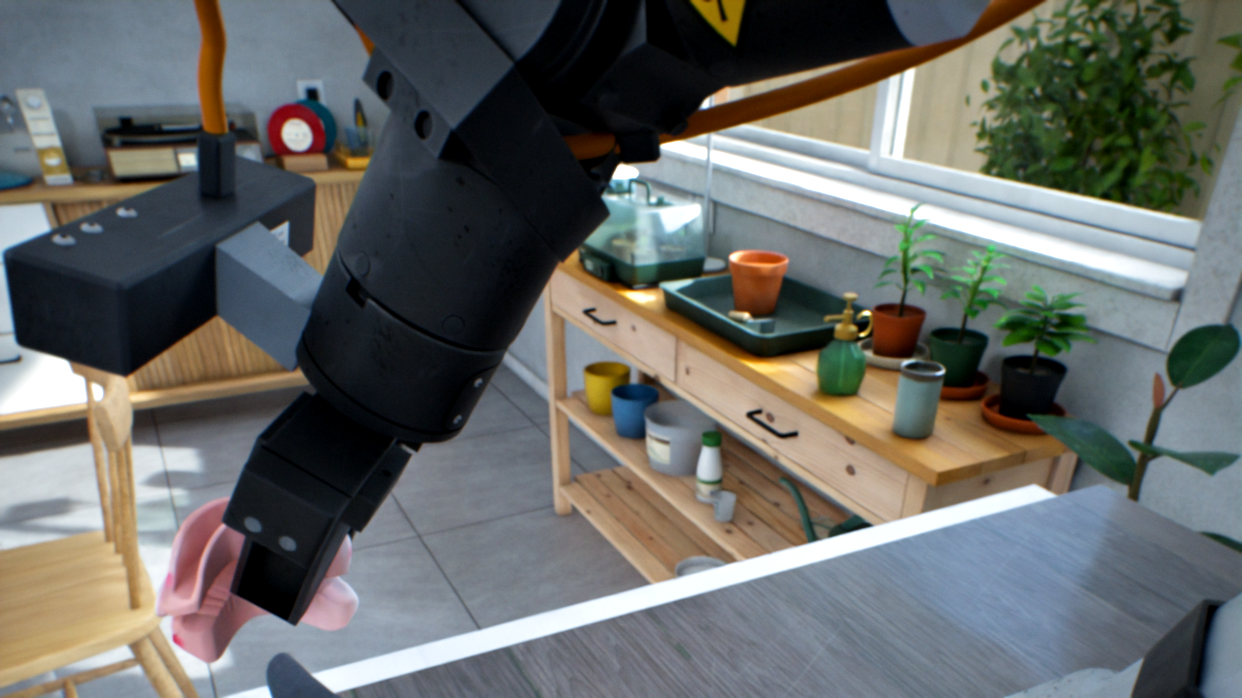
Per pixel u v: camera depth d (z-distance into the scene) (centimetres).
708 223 212.4
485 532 265.6
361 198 25.4
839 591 69.9
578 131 26.8
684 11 19.8
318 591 34.8
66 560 163.0
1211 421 127.1
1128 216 140.4
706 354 173.8
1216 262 120.0
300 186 31.6
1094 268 134.5
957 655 63.3
